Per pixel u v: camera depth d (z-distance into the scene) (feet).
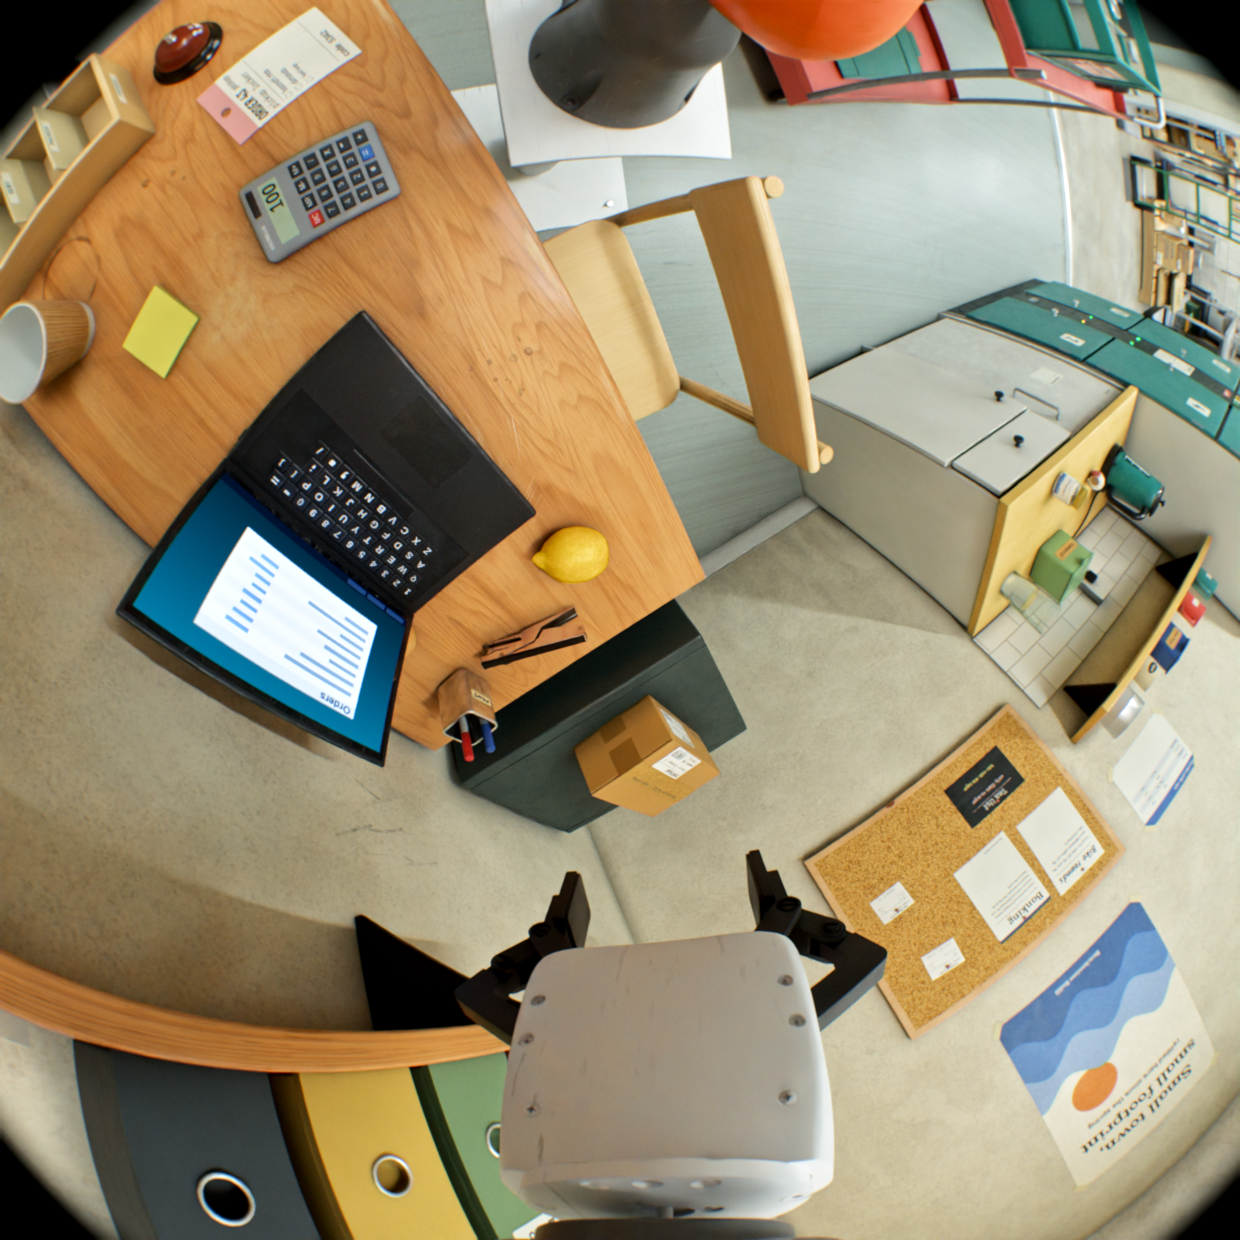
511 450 1.700
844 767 3.737
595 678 2.714
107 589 0.947
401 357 1.255
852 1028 2.445
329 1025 0.947
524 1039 0.346
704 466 4.932
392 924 1.557
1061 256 4.042
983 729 3.279
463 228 1.069
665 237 3.099
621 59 0.739
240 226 0.703
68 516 0.787
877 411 3.583
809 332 4.187
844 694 4.116
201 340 0.882
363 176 0.775
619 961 0.458
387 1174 0.296
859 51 0.410
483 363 1.429
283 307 0.977
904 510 3.859
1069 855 2.340
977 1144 1.305
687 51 0.673
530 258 1.228
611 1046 0.323
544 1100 0.263
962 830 2.928
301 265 0.914
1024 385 3.153
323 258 0.936
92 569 0.887
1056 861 2.379
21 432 0.512
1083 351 2.955
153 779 0.898
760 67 1.921
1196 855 1.599
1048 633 3.406
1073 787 2.603
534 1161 0.197
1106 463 2.856
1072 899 2.137
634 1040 0.328
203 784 1.098
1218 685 2.077
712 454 4.863
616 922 3.506
